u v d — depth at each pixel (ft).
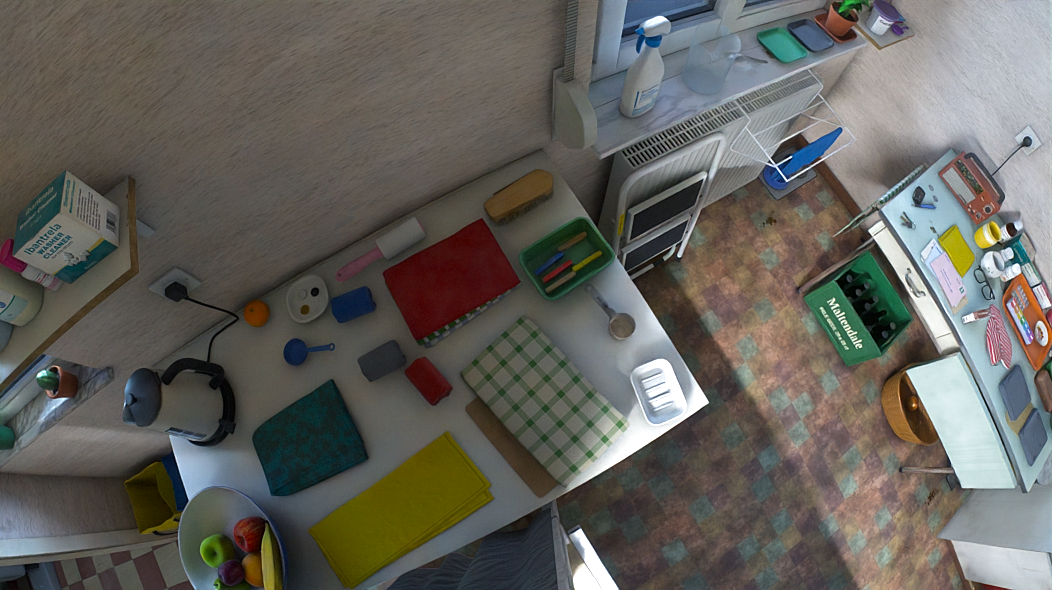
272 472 2.553
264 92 1.730
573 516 5.144
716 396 5.622
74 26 0.891
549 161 3.407
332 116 2.102
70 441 2.810
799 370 5.699
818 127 6.367
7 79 0.798
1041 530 2.875
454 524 2.529
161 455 4.366
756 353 5.803
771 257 6.289
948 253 3.645
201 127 1.653
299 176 2.319
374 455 2.683
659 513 5.126
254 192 2.202
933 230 3.779
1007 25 2.685
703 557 4.894
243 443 2.682
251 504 2.398
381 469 2.652
